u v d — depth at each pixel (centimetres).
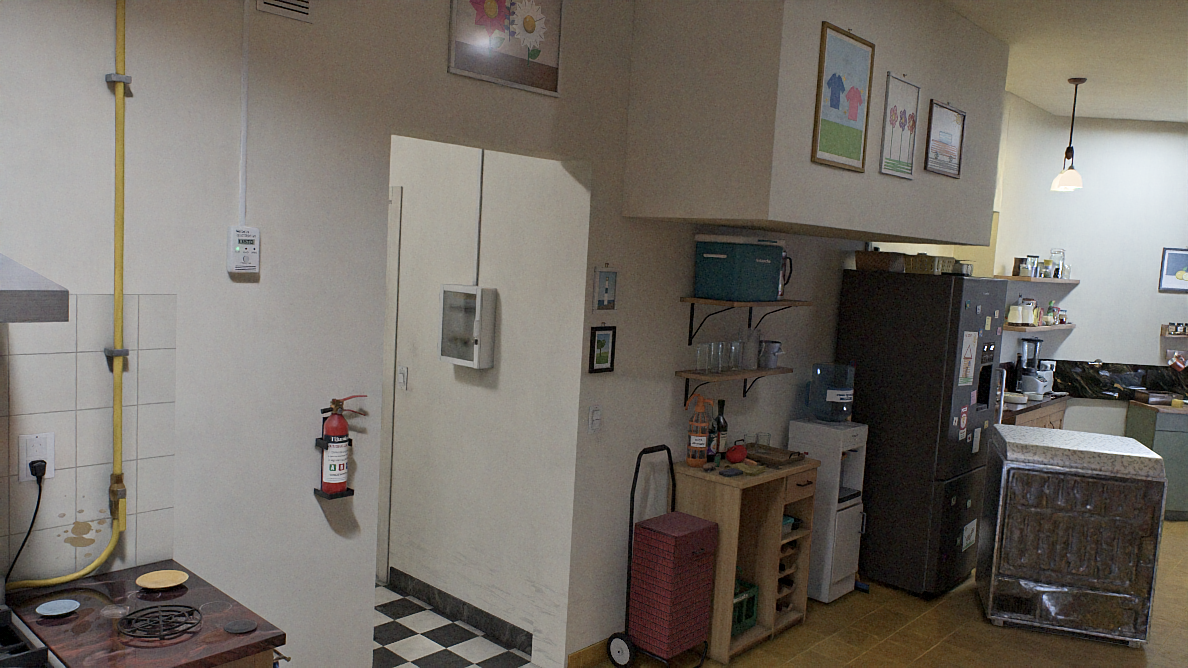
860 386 516.7
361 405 293.4
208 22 244.2
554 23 337.7
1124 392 720.2
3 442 218.2
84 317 228.6
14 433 219.7
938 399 486.4
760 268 411.2
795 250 488.7
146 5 232.1
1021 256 679.2
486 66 315.9
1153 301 715.1
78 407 229.8
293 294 271.3
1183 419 683.2
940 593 509.2
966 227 477.6
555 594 384.6
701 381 435.7
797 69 335.2
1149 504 441.5
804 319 504.1
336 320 283.2
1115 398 720.8
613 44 364.3
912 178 416.9
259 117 257.6
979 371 507.3
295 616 283.6
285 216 266.8
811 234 474.4
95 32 224.0
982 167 485.6
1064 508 453.0
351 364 289.0
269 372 268.2
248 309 261.3
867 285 511.9
